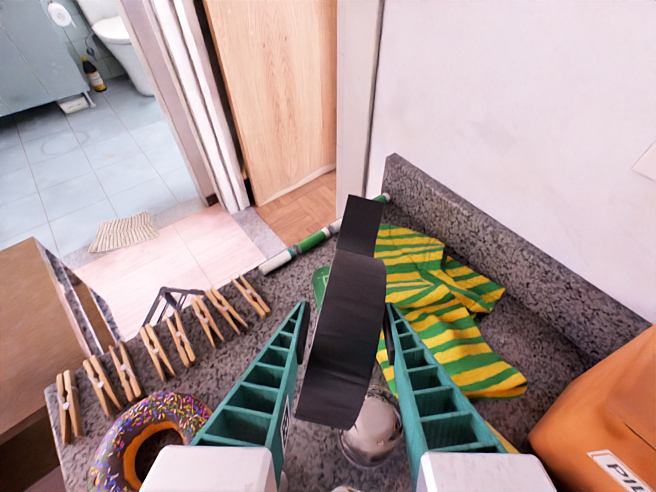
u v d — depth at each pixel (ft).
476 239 1.317
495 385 1.032
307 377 0.417
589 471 0.774
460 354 1.076
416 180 1.426
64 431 1.008
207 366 1.158
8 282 3.169
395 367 0.393
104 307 4.600
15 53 6.518
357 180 1.862
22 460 3.056
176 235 5.438
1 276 3.213
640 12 0.702
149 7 3.373
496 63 0.985
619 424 0.607
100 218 5.693
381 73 1.365
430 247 1.415
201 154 5.099
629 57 0.750
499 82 1.005
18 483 2.949
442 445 0.302
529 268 1.182
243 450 0.250
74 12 7.704
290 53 4.353
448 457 0.241
